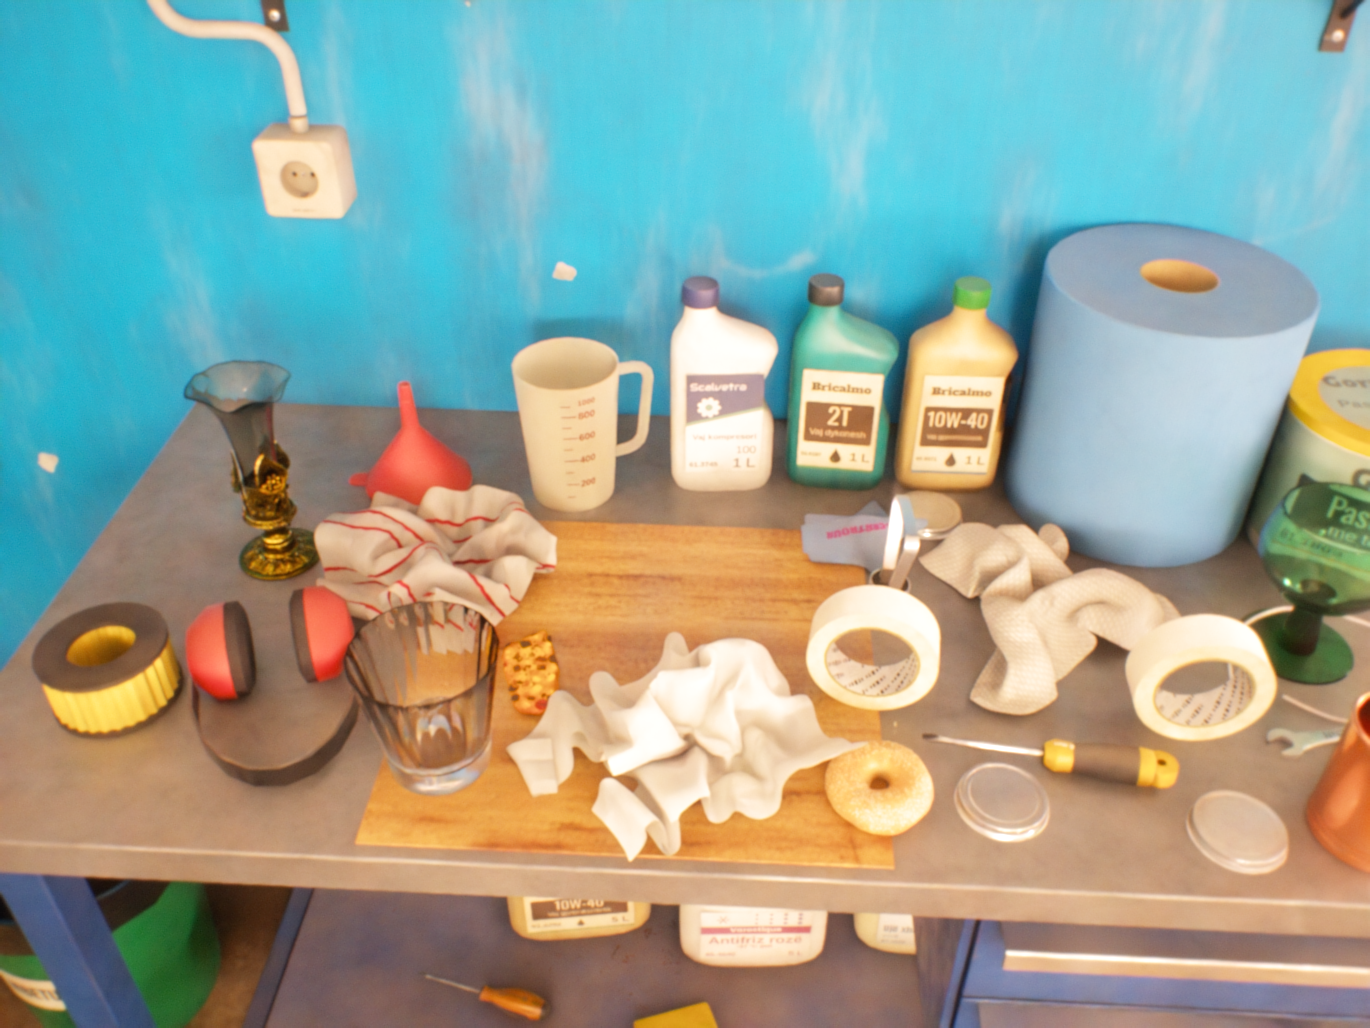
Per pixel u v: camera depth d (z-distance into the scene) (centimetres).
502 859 91.9
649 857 92.1
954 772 99.0
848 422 125.2
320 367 141.5
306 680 104.5
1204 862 92.0
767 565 120.0
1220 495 115.9
